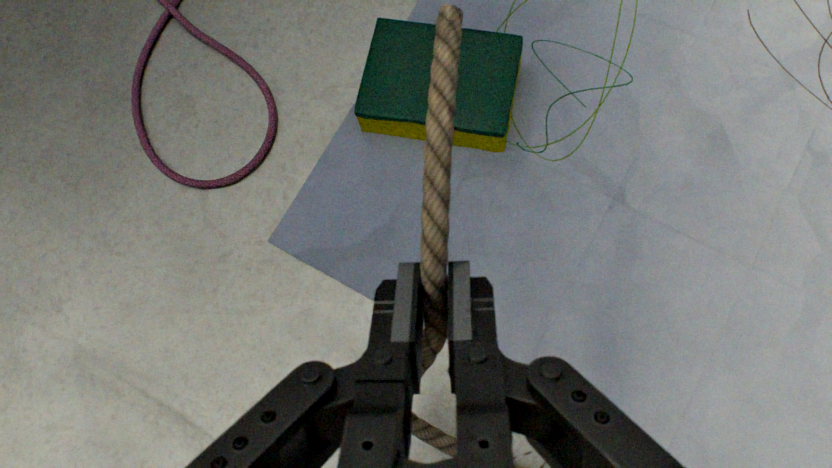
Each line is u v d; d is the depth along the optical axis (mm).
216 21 385
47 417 332
